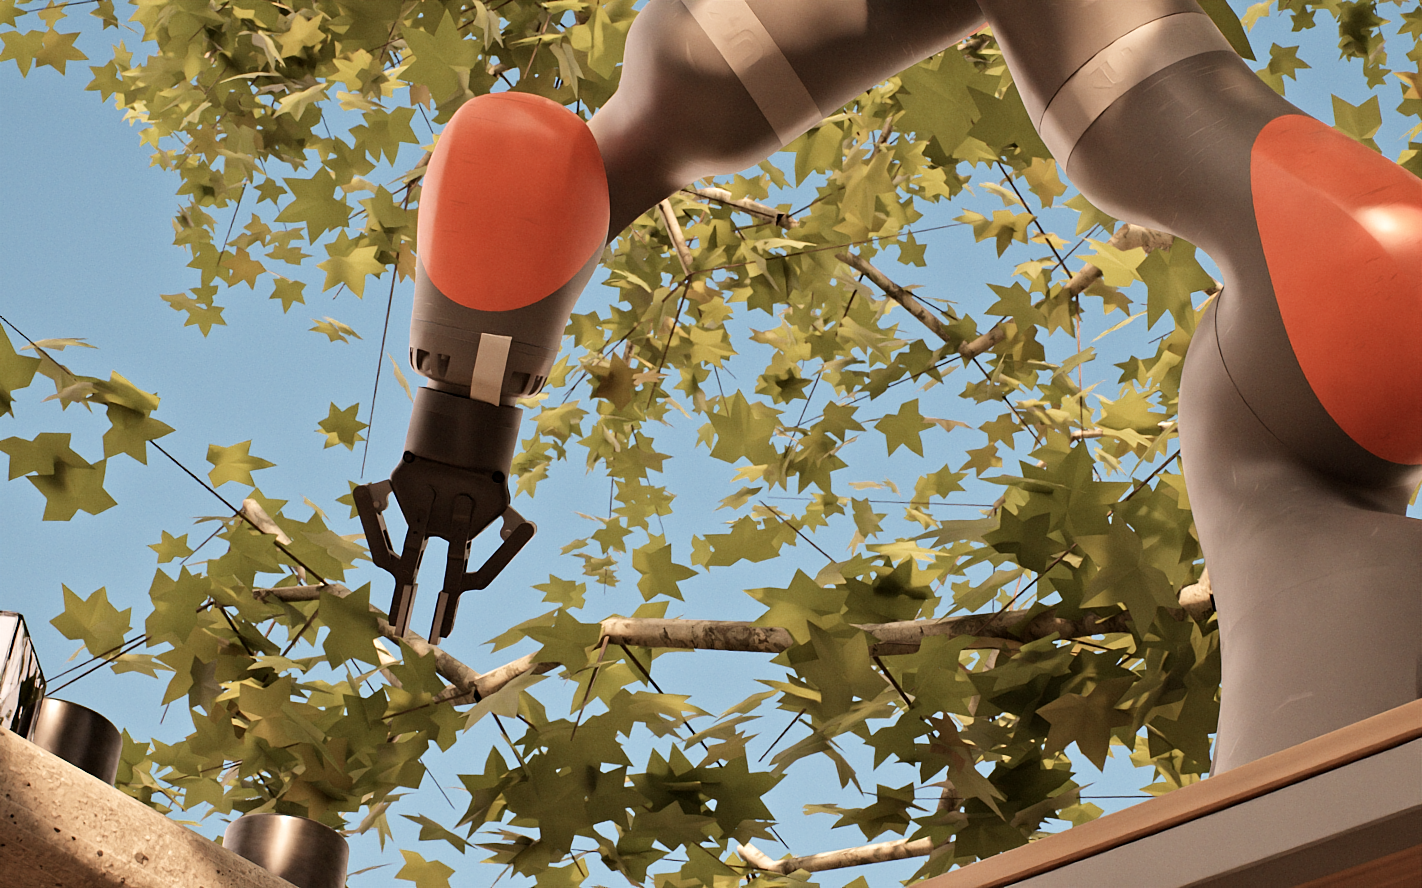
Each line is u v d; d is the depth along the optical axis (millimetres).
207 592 4877
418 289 1443
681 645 4485
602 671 4833
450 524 1461
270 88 8723
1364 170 1227
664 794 4754
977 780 4093
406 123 7612
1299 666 1088
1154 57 1306
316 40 7000
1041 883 1020
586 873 5021
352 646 4853
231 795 5335
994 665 4050
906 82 3959
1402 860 1002
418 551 1458
